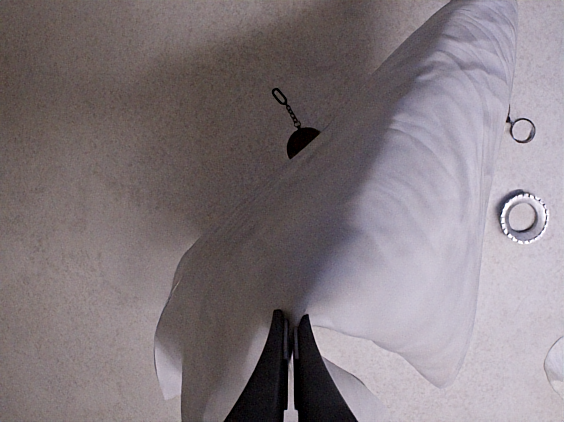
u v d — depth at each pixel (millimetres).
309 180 199
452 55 222
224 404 174
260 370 95
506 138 472
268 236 184
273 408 82
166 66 541
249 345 154
